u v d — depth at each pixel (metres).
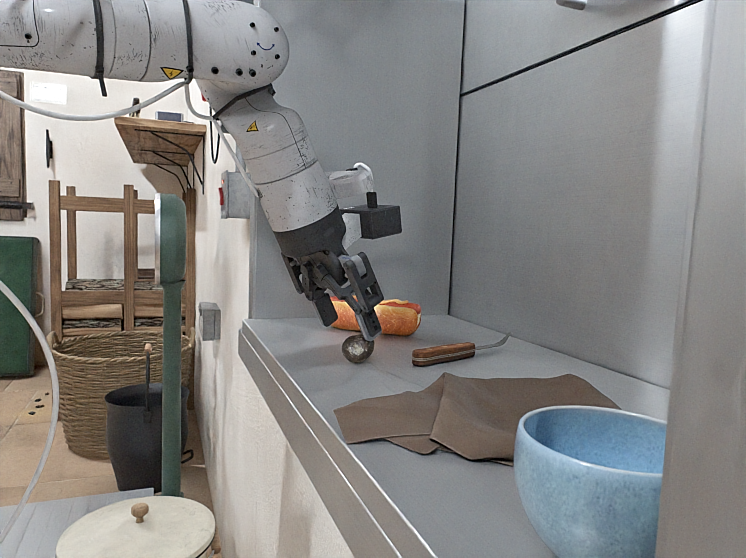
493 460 0.385
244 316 1.094
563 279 0.751
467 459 0.389
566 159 0.746
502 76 0.886
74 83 3.153
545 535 0.251
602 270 0.685
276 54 0.493
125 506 1.146
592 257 0.701
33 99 3.088
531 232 0.815
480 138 0.946
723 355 0.150
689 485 0.160
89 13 0.410
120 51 0.432
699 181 0.157
